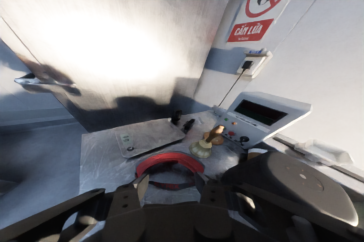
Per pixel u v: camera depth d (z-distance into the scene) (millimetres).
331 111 339
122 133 311
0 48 653
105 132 323
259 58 401
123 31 316
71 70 321
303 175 143
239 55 492
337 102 324
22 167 751
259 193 57
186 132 397
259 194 56
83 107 423
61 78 323
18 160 788
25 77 353
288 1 330
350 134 326
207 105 768
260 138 305
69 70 319
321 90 340
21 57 277
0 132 962
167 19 350
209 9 394
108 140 296
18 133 1005
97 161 234
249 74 452
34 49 258
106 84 403
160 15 333
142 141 295
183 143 338
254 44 435
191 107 932
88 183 193
